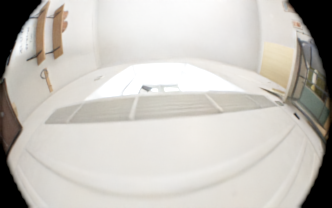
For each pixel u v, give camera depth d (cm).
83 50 124.0
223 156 6.0
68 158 5.1
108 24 137.8
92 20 111.0
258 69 223.6
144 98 14.9
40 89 44.8
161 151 6.9
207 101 13.4
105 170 5.2
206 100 14.1
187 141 7.6
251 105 13.4
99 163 5.5
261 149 5.4
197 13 142.0
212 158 6.0
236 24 146.4
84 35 109.6
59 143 6.1
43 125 7.9
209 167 5.5
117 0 98.1
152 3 121.9
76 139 7.1
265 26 99.4
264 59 45.2
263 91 53.8
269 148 5.1
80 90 56.6
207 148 6.8
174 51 205.2
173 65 161.9
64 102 40.7
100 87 57.6
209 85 93.0
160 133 8.4
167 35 179.5
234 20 139.0
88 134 7.9
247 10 98.0
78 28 82.8
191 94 15.5
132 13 133.1
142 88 71.5
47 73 51.9
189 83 118.6
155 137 8.0
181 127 9.0
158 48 197.6
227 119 9.7
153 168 5.7
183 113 11.4
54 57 56.4
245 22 133.2
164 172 5.4
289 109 11.2
